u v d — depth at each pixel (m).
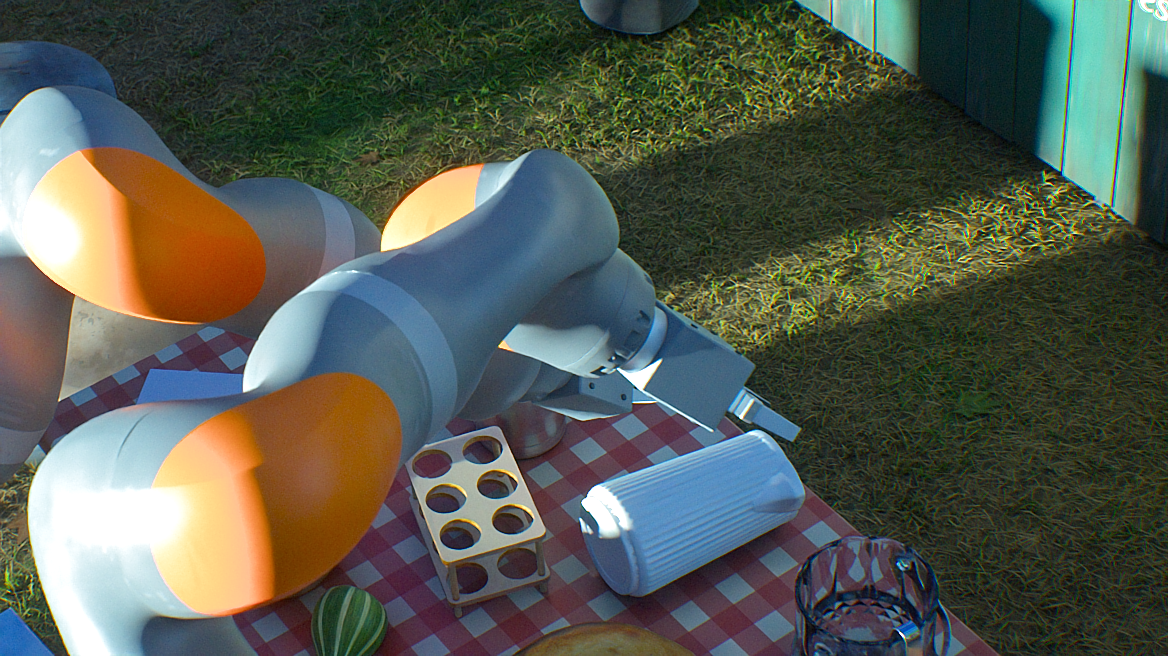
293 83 4.365
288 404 1.334
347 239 1.791
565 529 2.168
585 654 1.991
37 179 1.641
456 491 2.195
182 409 1.341
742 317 3.678
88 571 1.342
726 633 2.039
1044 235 3.732
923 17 3.957
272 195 1.753
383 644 2.088
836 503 3.323
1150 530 3.192
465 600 2.084
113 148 1.638
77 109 1.675
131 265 1.615
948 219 3.795
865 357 3.563
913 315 3.623
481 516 2.081
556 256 1.557
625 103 4.167
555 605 2.095
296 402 1.337
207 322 1.725
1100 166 3.688
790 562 2.093
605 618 2.074
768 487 2.061
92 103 1.686
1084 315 3.557
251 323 1.764
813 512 2.138
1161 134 3.507
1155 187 3.579
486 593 2.087
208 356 2.437
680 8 4.294
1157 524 3.199
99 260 1.613
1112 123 3.609
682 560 2.038
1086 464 3.312
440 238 1.533
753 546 2.116
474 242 1.531
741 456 2.074
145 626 1.352
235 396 1.354
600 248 1.594
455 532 2.186
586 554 2.139
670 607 2.073
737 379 1.704
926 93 4.065
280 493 1.284
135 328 2.893
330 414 1.334
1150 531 3.191
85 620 1.360
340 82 4.340
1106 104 3.601
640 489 2.044
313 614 2.061
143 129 1.681
